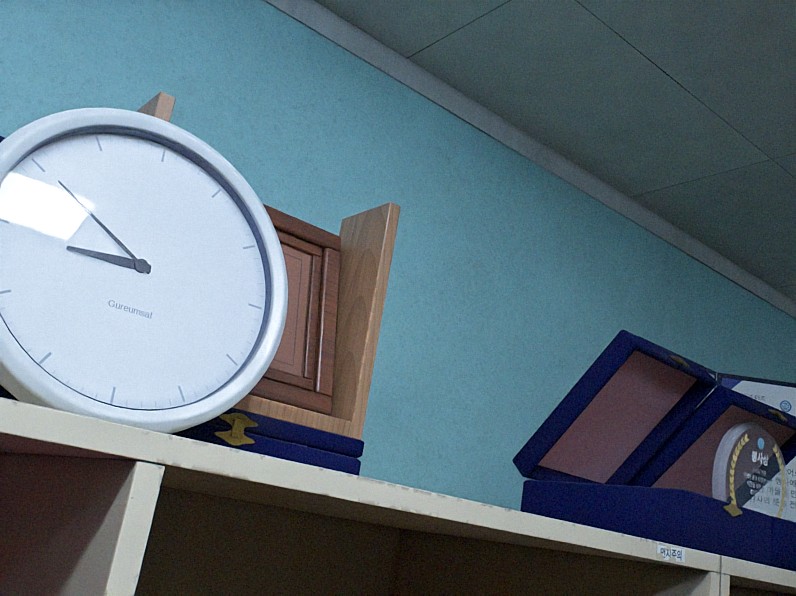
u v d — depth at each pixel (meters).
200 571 0.946
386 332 1.193
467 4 1.144
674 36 1.140
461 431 1.261
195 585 0.940
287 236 0.834
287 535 1.025
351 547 1.084
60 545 0.494
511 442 1.328
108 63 0.977
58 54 0.939
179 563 0.931
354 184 1.193
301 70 1.160
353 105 1.213
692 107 1.300
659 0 1.075
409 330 1.222
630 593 0.838
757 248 1.778
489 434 1.299
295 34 1.163
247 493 0.710
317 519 1.056
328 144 1.173
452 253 1.302
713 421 1.001
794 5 1.045
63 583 0.471
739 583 1.131
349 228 0.895
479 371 1.304
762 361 1.903
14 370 0.525
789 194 1.524
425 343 1.239
